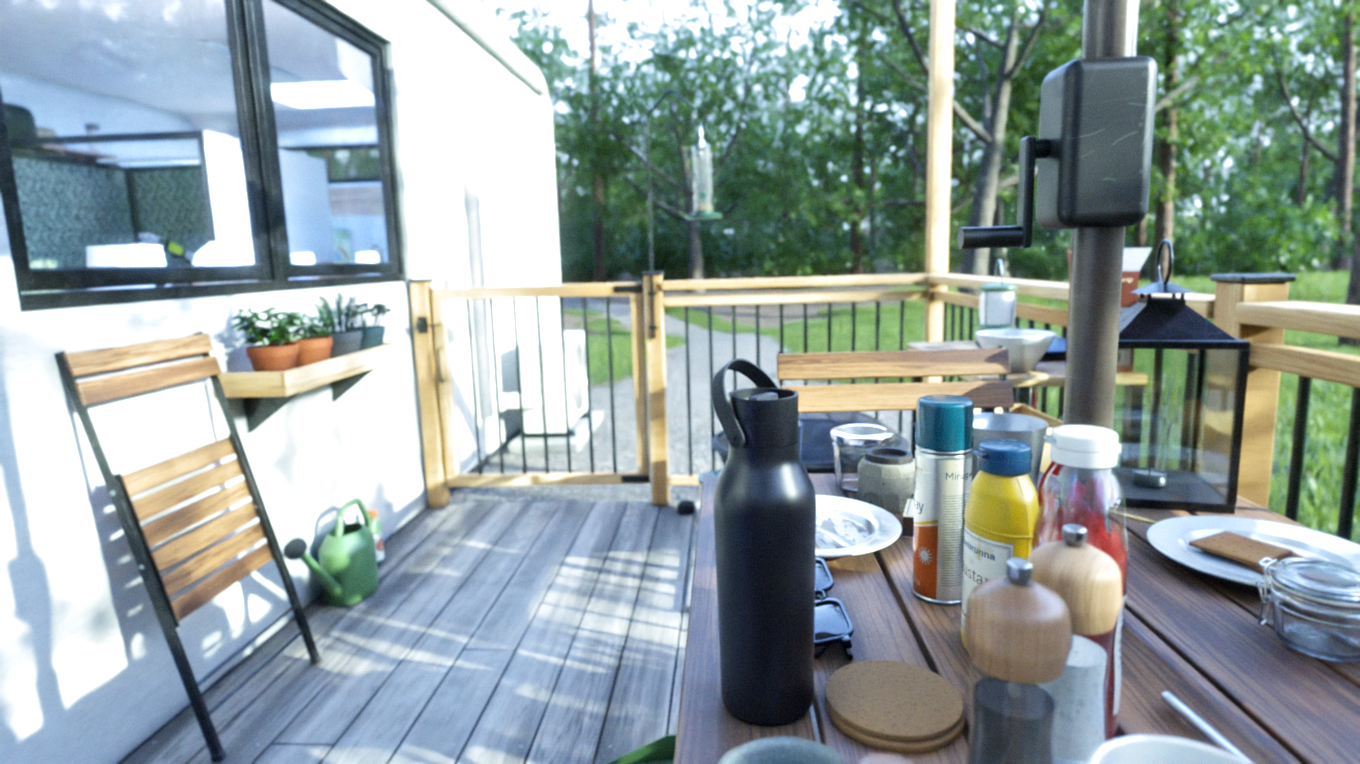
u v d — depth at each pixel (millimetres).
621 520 3099
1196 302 1285
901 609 719
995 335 1597
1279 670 577
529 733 1695
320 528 2462
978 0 14256
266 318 2044
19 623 1418
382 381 2924
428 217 3411
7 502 1399
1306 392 1101
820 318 16958
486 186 4251
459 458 3739
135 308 1711
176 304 1838
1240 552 758
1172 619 661
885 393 1345
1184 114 15521
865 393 1346
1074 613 420
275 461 2226
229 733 1729
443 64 3633
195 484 1769
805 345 3107
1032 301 16400
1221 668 582
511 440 4628
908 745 495
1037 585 389
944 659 607
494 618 2249
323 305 2329
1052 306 14961
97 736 1586
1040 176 635
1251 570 739
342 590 2346
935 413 676
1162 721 520
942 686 552
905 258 30307
